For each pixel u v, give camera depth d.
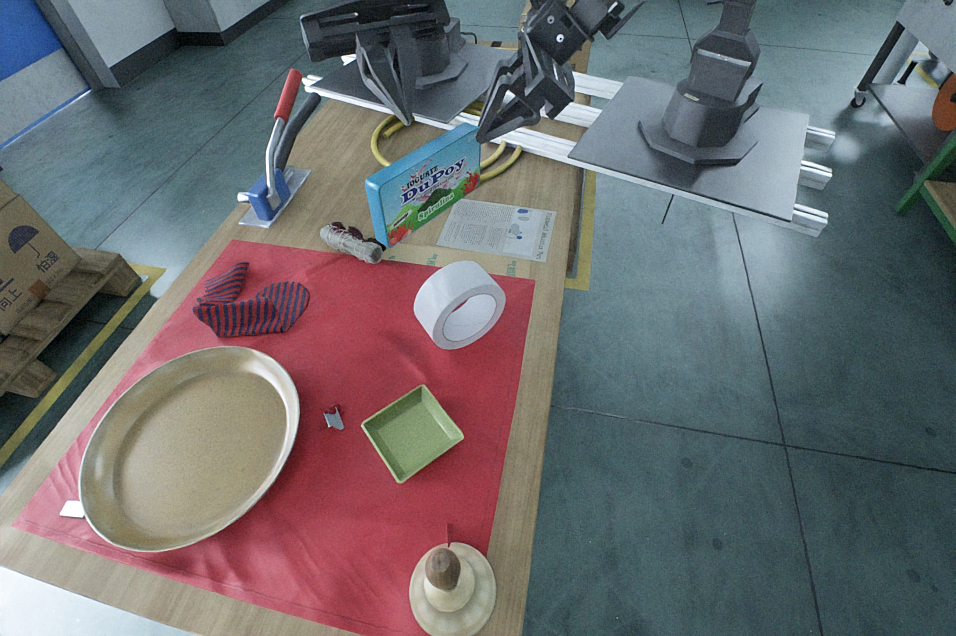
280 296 0.646
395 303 0.635
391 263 0.686
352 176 0.836
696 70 0.750
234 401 0.535
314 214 0.768
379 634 0.393
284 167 0.766
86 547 0.441
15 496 0.475
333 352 0.586
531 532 0.444
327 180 0.830
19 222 1.367
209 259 0.705
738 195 0.715
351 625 0.397
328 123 0.965
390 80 0.439
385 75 0.436
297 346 0.593
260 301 0.602
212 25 3.096
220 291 0.642
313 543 0.442
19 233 1.371
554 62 0.402
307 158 0.880
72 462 0.498
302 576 0.423
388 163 0.839
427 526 0.449
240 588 0.417
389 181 0.406
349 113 0.990
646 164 0.774
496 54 1.083
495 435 0.509
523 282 0.654
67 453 0.505
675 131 0.798
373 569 0.426
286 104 0.721
